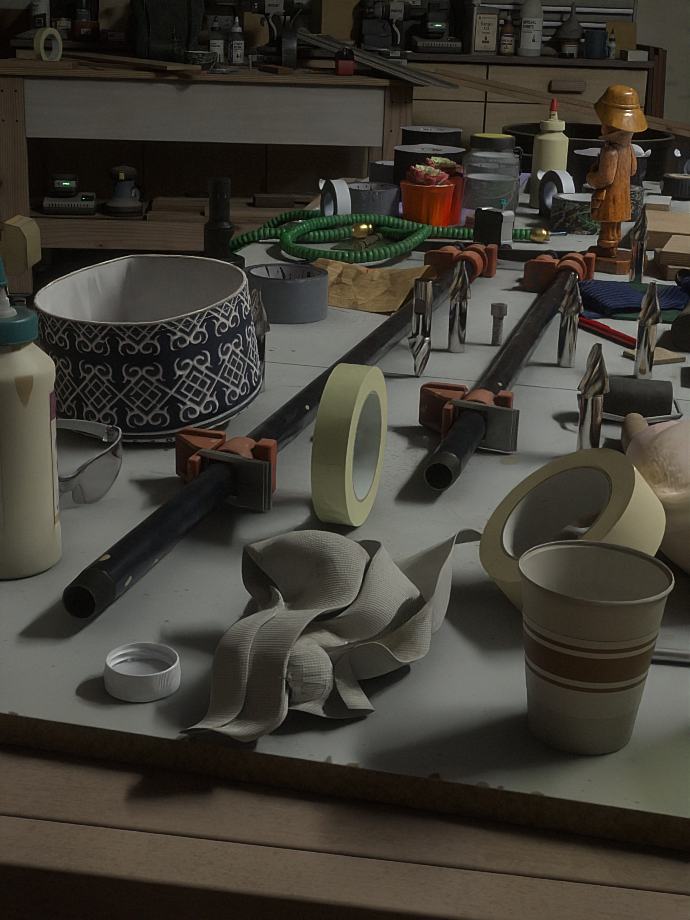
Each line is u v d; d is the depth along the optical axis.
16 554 0.878
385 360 1.439
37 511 0.880
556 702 0.697
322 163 5.096
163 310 1.292
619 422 1.258
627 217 1.939
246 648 0.716
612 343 1.544
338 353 1.460
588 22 5.446
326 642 0.738
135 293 1.288
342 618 0.755
